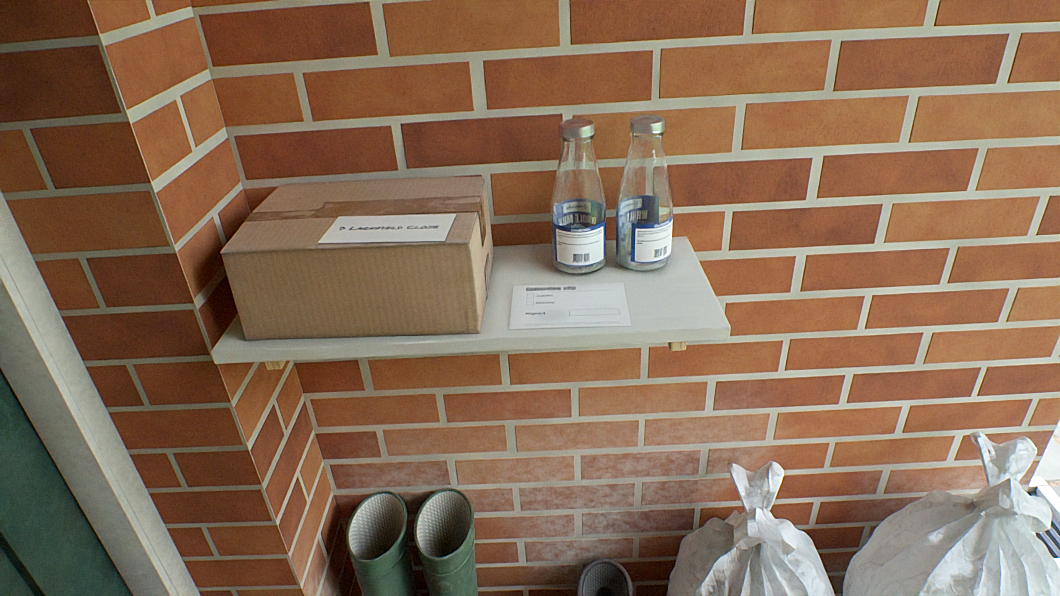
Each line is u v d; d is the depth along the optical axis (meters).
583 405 1.100
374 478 1.188
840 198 0.912
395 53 0.814
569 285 0.837
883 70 0.822
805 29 0.798
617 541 1.274
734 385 1.079
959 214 0.922
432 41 0.807
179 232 0.739
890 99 0.840
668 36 0.803
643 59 0.817
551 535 1.265
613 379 1.072
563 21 0.796
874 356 1.048
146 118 0.685
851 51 0.810
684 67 0.822
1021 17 0.788
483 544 1.279
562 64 0.820
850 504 1.223
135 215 0.710
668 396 1.090
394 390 1.086
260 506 0.941
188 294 0.761
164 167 0.715
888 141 0.869
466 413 1.109
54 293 0.760
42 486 0.809
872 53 0.811
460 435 1.135
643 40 0.806
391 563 1.090
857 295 0.992
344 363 1.057
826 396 1.090
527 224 0.932
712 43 0.808
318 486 1.136
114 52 0.635
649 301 0.793
